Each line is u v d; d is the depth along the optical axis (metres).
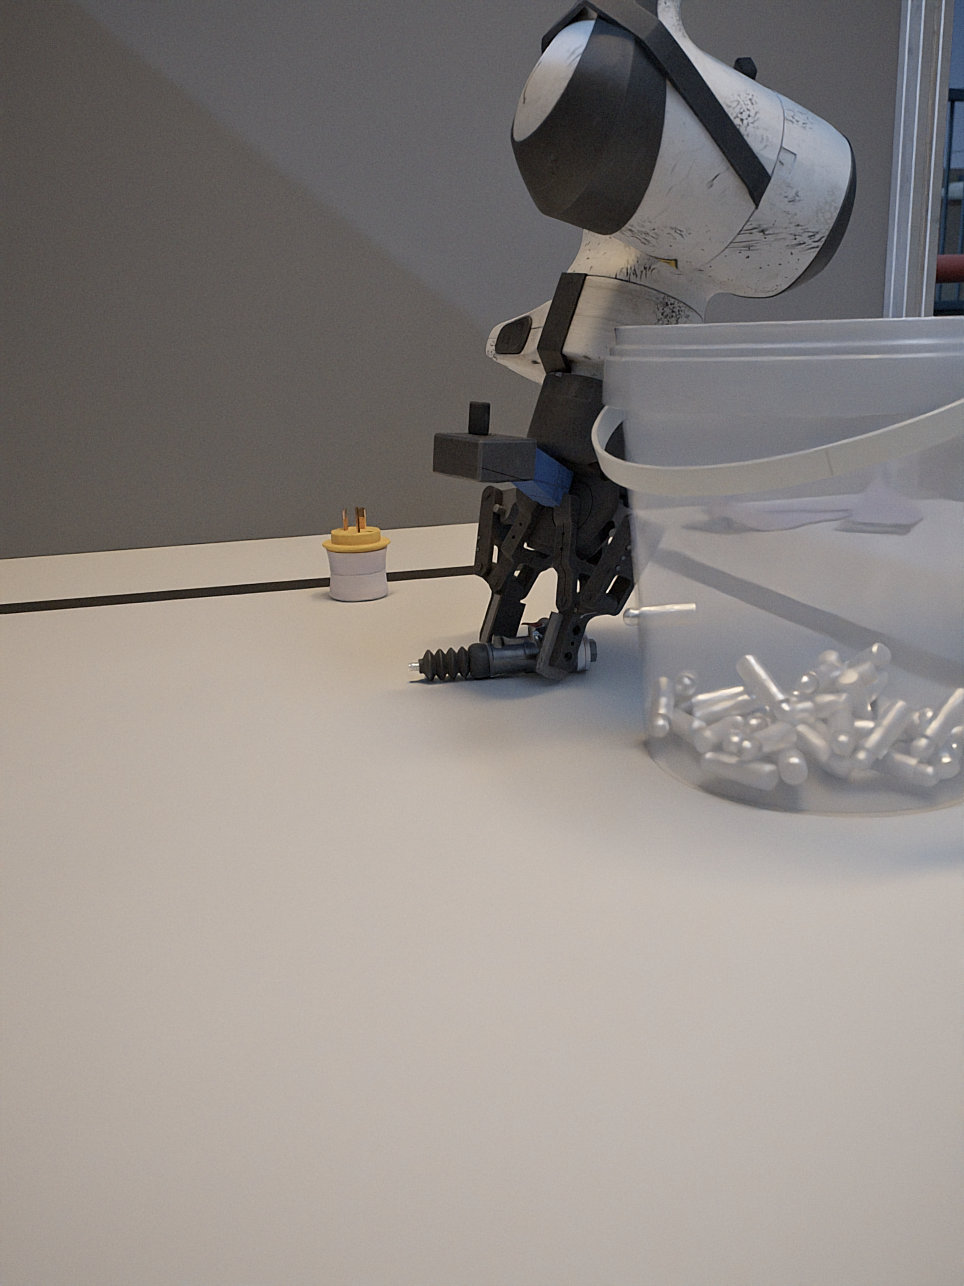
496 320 1.227
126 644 0.809
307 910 0.427
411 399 1.222
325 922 0.418
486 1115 0.313
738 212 0.570
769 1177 0.287
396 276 1.187
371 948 0.400
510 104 1.178
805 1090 0.319
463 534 1.205
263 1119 0.314
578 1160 0.295
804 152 0.571
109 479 1.155
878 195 1.318
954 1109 0.310
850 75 1.274
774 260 0.593
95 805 0.530
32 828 0.507
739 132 0.552
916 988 0.366
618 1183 0.287
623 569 0.655
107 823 0.510
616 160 0.541
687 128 0.544
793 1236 0.268
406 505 1.248
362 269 1.175
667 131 0.542
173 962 0.394
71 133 1.072
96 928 0.419
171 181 1.105
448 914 0.421
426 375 1.220
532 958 0.390
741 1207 0.278
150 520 1.175
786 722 0.530
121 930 0.417
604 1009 0.360
